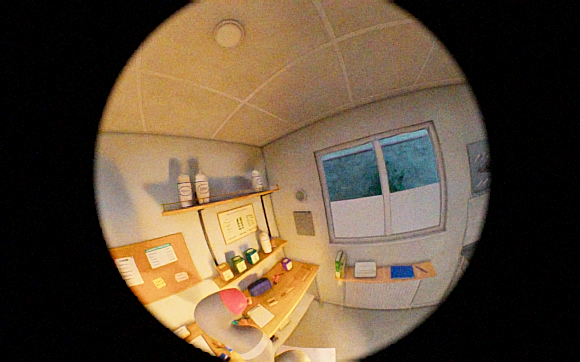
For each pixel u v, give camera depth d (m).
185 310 0.285
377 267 0.742
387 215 0.778
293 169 1.253
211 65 0.293
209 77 0.348
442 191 0.477
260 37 0.244
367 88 0.598
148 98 0.243
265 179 1.458
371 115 0.787
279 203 1.388
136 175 0.360
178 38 0.117
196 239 0.641
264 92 0.572
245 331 0.155
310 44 0.302
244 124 0.871
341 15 0.160
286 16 0.174
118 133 0.227
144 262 0.247
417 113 0.550
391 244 0.705
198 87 0.371
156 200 0.465
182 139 0.692
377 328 0.373
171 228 0.509
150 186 0.443
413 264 0.531
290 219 1.308
